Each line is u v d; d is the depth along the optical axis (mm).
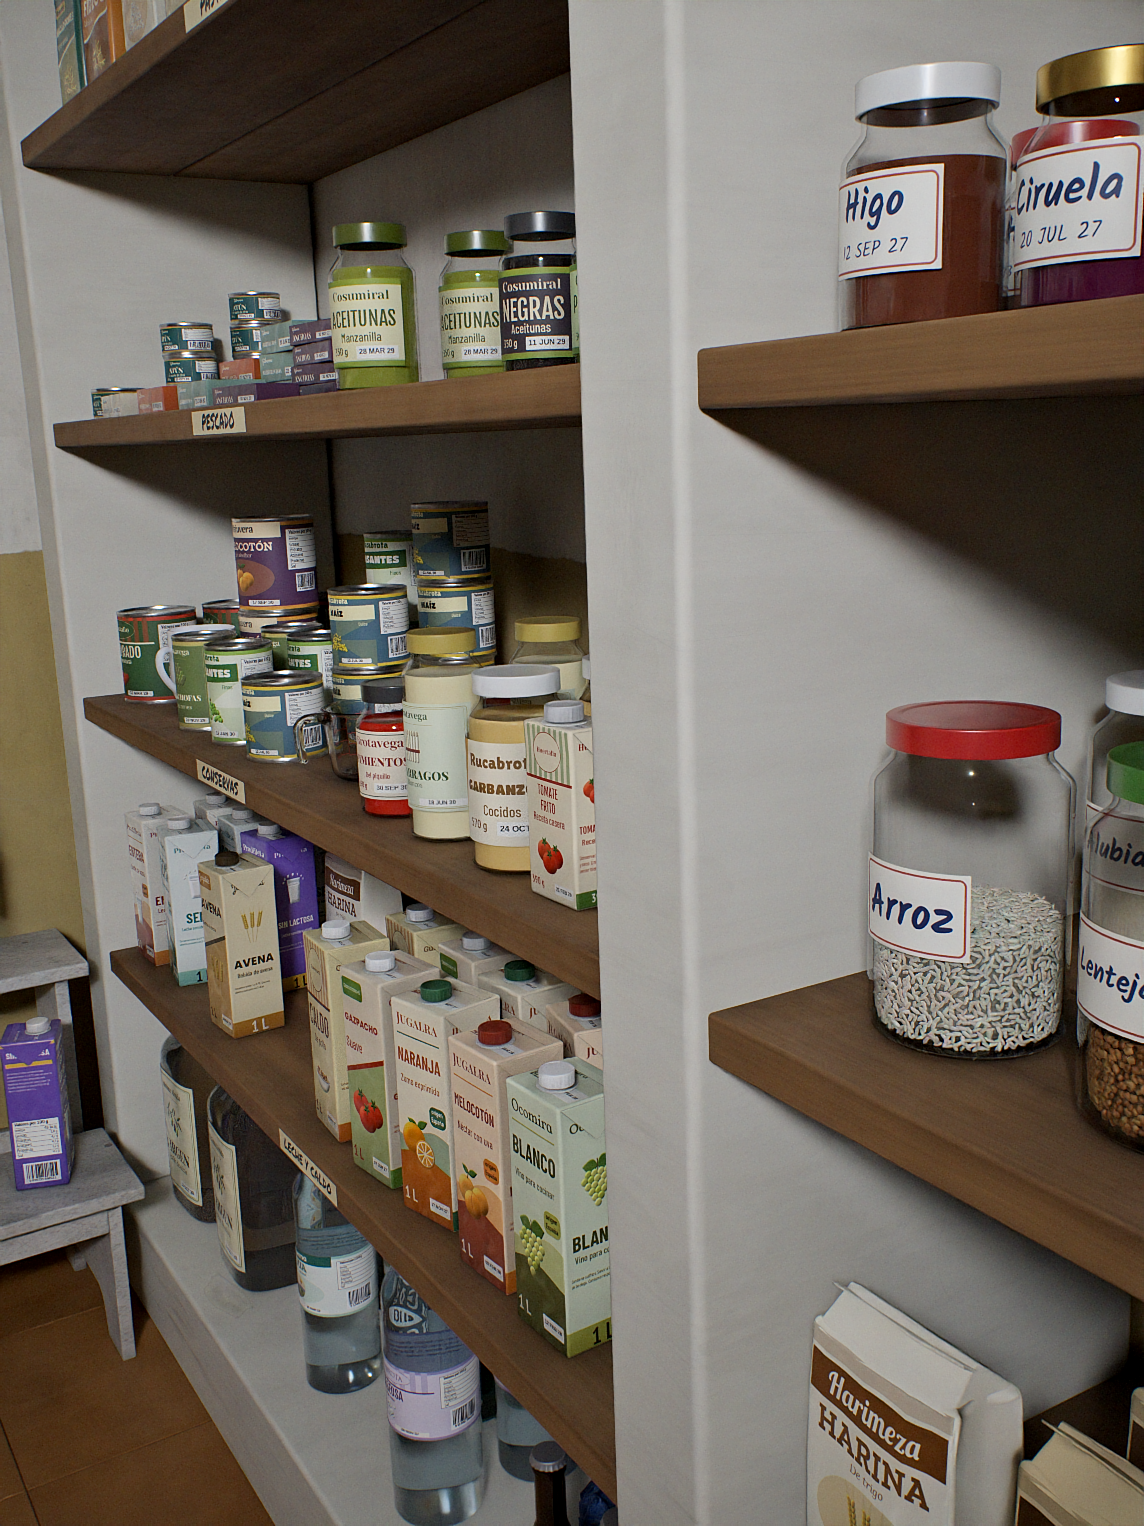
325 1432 1624
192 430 1470
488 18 1294
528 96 1580
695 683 802
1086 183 608
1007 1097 723
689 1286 879
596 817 895
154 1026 2155
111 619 2030
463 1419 1457
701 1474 902
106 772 2060
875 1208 940
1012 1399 804
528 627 1237
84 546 1997
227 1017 1774
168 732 1749
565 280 1172
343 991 1410
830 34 779
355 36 1336
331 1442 1608
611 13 771
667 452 781
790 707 839
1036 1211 646
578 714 1023
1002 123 849
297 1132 1522
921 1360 815
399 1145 1393
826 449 822
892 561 860
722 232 764
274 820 1425
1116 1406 1061
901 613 871
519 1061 1186
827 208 796
